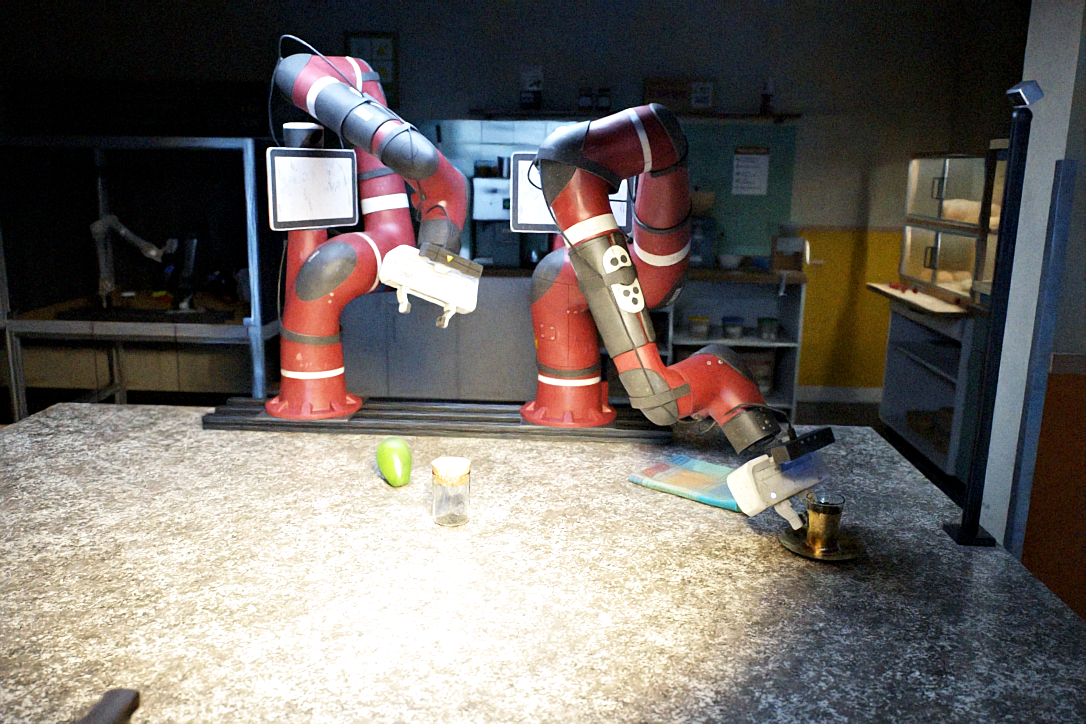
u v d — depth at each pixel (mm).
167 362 5347
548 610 1166
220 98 5552
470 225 5257
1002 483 1826
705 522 1465
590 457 1783
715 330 5549
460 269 1683
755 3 5319
